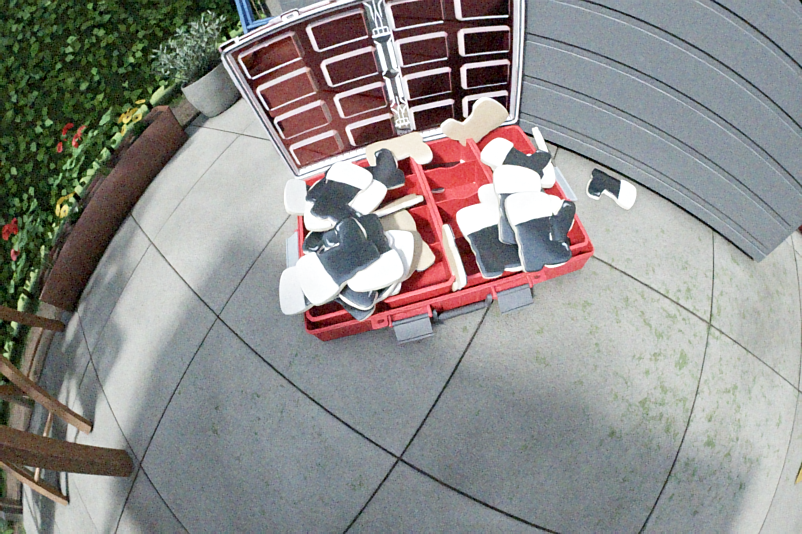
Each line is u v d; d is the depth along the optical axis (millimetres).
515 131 492
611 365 359
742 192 270
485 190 424
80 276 656
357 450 380
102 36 605
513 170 366
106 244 727
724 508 177
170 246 632
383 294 378
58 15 325
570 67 360
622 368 352
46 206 728
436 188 515
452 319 437
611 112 381
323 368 439
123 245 703
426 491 340
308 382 433
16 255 417
